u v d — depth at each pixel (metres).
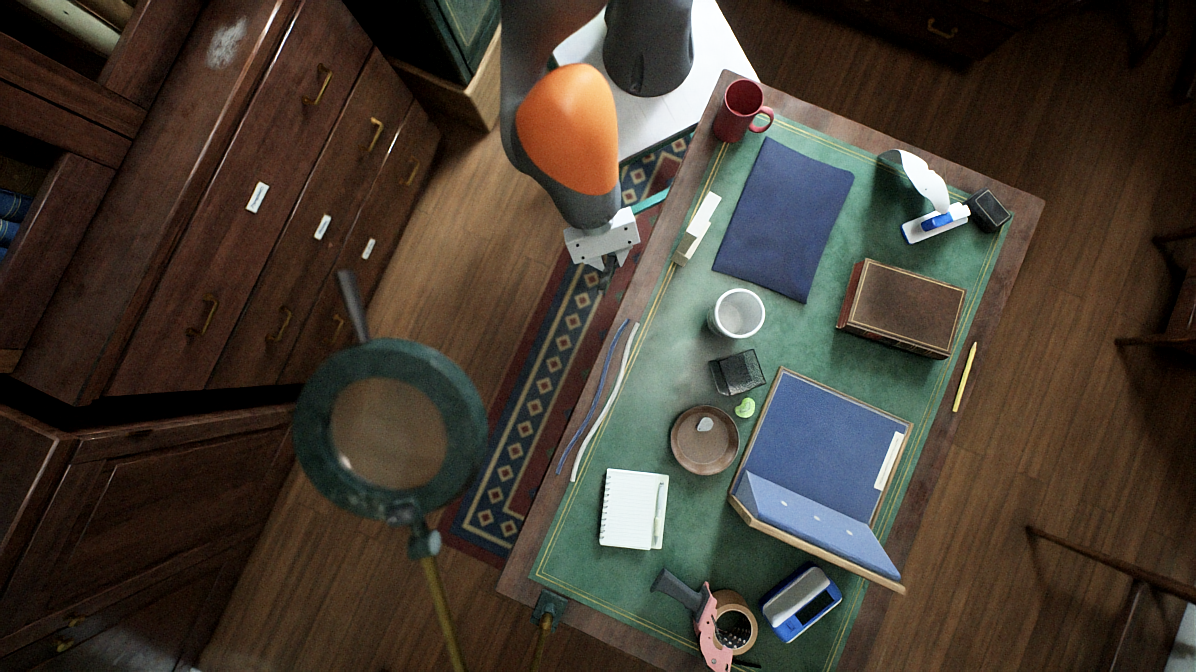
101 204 0.839
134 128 0.833
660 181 1.664
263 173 0.986
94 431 0.897
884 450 0.842
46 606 0.930
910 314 0.824
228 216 0.950
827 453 0.843
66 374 0.819
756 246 0.866
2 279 0.749
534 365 1.625
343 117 1.130
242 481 1.340
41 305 0.812
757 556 0.840
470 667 1.562
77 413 0.930
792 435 0.846
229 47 0.856
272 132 0.965
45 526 0.860
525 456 1.604
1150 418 1.588
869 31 1.686
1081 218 1.638
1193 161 1.647
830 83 1.684
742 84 0.813
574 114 0.446
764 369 0.863
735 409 0.853
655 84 0.980
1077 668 1.537
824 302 0.870
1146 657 1.536
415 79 1.497
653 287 0.877
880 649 1.549
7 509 0.804
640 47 0.897
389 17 1.223
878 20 1.584
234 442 1.242
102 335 0.822
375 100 1.209
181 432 1.062
